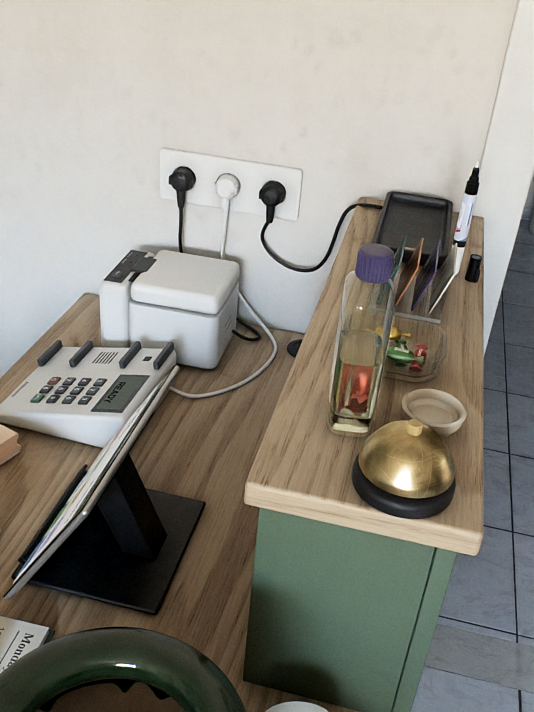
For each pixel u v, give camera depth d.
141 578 0.813
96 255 1.308
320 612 0.656
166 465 0.979
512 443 2.315
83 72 1.151
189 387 1.127
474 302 0.880
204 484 0.955
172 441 1.020
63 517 0.761
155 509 0.900
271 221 1.175
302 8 1.035
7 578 0.809
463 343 0.800
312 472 0.610
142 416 0.789
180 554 0.846
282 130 1.125
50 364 1.106
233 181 1.159
